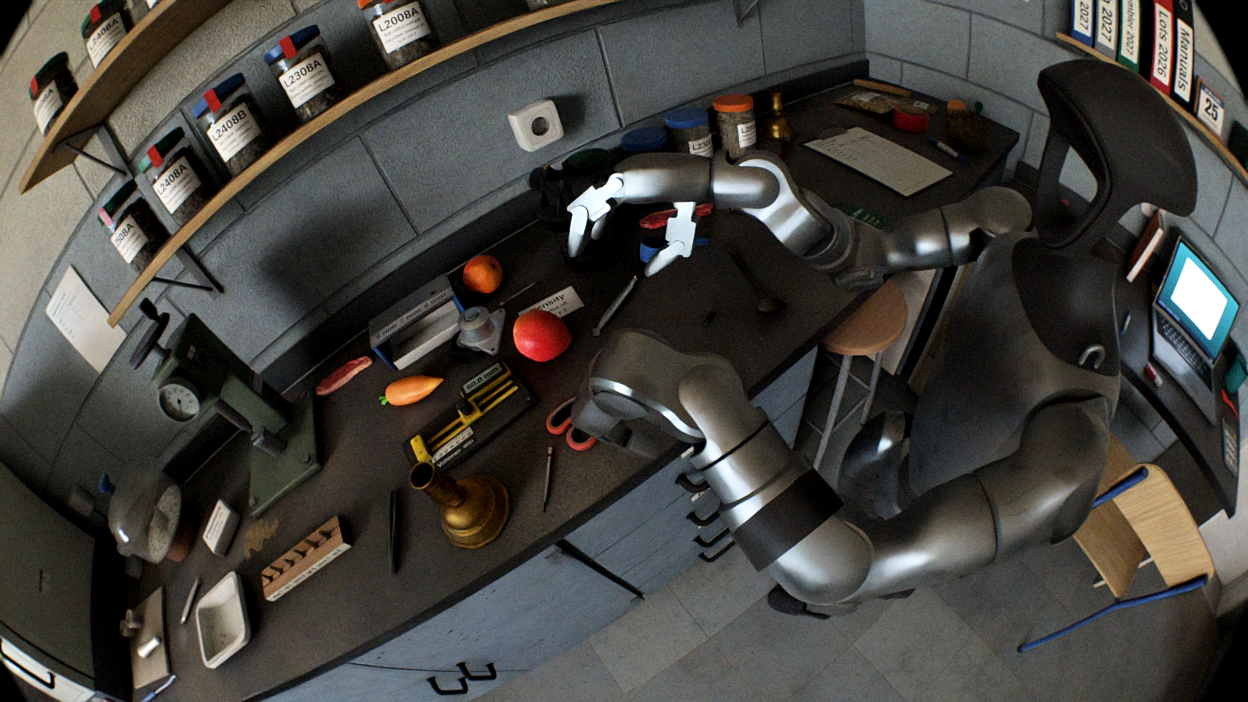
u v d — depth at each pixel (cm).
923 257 36.1
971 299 29.1
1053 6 37.1
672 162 32.7
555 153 81.8
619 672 100.9
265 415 60.0
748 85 95.1
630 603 97.8
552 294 69.8
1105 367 15.6
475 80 63.7
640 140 72.1
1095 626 51.4
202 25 28.2
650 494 58.3
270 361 70.3
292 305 67.8
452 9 52.7
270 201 54.8
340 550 46.4
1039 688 51.5
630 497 55.2
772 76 96.9
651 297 63.6
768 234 34.7
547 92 72.3
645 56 77.0
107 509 50.2
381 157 63.0
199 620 38.7
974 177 66.0
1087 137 10.2
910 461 42.0
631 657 103.3
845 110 95.5
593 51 71.1
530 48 64.7
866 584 21.2
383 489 52.6
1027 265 22.5
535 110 69.2
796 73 100.1
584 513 45.3
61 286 28.2
